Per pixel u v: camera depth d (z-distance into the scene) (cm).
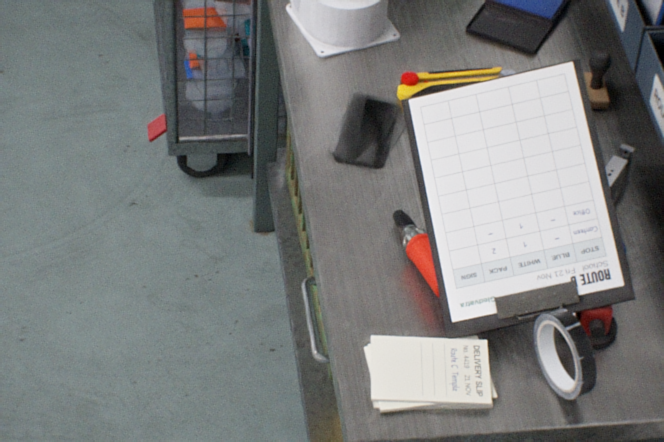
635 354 223.3
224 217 362.4
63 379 329.9
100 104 385.7
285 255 329.1
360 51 264.0
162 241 356.7
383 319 225.7
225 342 338.2
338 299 227.8
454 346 220.9
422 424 213.8
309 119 252.5
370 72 260.6
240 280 350.0
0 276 347.9
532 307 220.7
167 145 358.0
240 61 376.7
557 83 229.0
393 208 240.3
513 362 221.5
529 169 226.3
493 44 266.5
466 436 213.4
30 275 348.4
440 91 231.9
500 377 219.6
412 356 219.4
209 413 325.7
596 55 253.1
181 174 371.0
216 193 367.3
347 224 237.7
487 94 230.4
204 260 353.4
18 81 389.9
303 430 323.8
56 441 319.5
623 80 261.9
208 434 322.2
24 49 397.8
